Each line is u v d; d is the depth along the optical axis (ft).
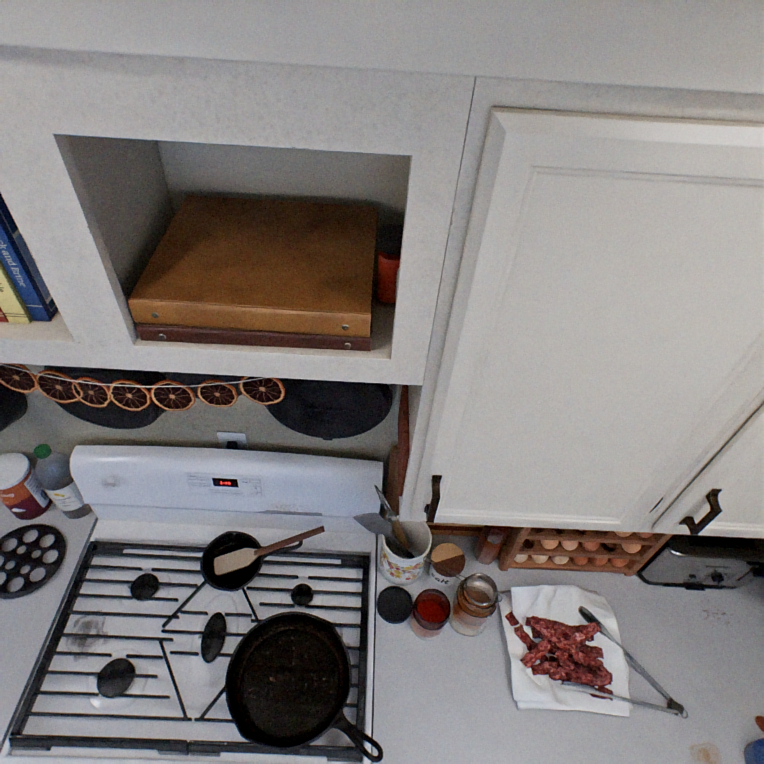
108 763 3.613
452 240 1.828
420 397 2.436
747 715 3.998
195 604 4.388
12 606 4.259
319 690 3.857
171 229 2.480
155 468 4.267
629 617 4.436
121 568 4.411
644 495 2.852
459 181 1.673
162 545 4.557
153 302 2.132
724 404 2.298
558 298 1.937
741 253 1.779
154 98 1.517
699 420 2.397
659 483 2.761
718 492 2.785
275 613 4.372
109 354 2.280
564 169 1.572
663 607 4.507
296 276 2.284
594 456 2.642
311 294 2.207
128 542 4.717
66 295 2.050
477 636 4.278
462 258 1.848
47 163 1.667
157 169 2.625
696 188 1.618
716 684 4.127
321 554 4.574
